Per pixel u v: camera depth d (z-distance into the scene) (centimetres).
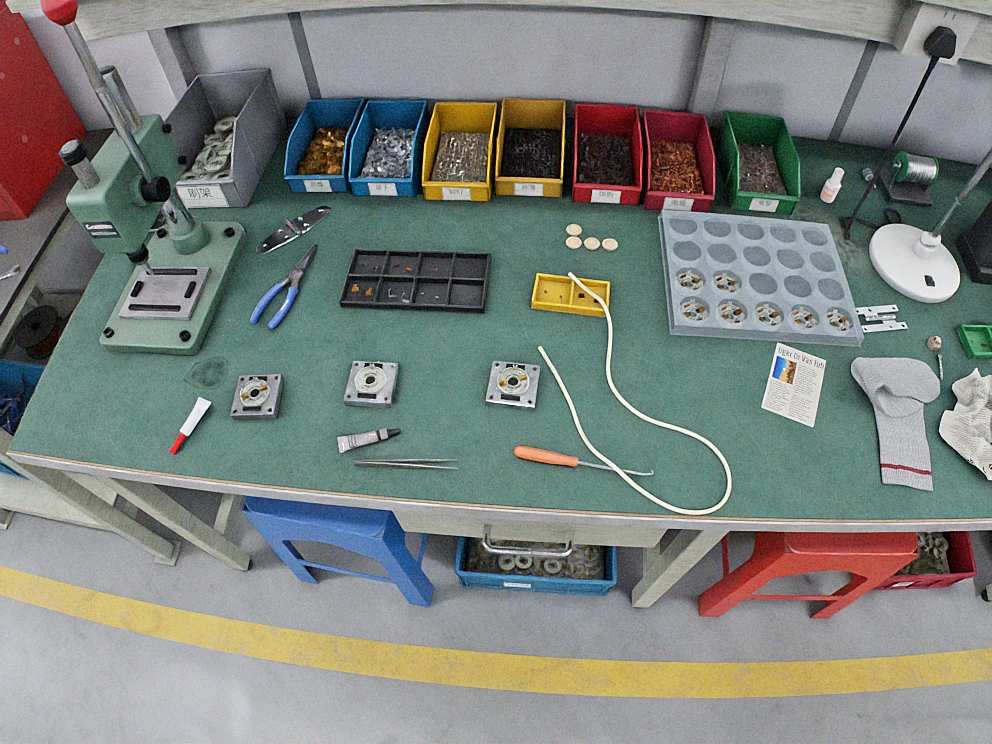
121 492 93.0
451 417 73.1
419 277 83.5
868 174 95.2
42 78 92.6
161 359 78.9
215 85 99.5
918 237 85.6
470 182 90.6
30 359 145.1
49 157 98.4
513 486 68.1
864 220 89.8
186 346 77.6
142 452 71.2
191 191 92.3
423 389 75.3
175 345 77.7
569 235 89.1
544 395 74.4
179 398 75.4
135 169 68.3
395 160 96.6
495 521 76.6
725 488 67.1
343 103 98.8
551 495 67.4
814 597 115.4
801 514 65.0
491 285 84.2
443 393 74.9
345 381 76.2
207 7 69.8
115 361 79.0
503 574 126.5
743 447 69.8
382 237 90.0
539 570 135.3
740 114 94.0
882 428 69.9
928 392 72.5
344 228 91.3
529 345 78.5
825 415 71.7
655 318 80.4
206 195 93.0
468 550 139.5
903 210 92.3
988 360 75.5
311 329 80.9
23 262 88.7
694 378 75.2
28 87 89.6
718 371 75.7
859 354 76.6
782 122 93.5
